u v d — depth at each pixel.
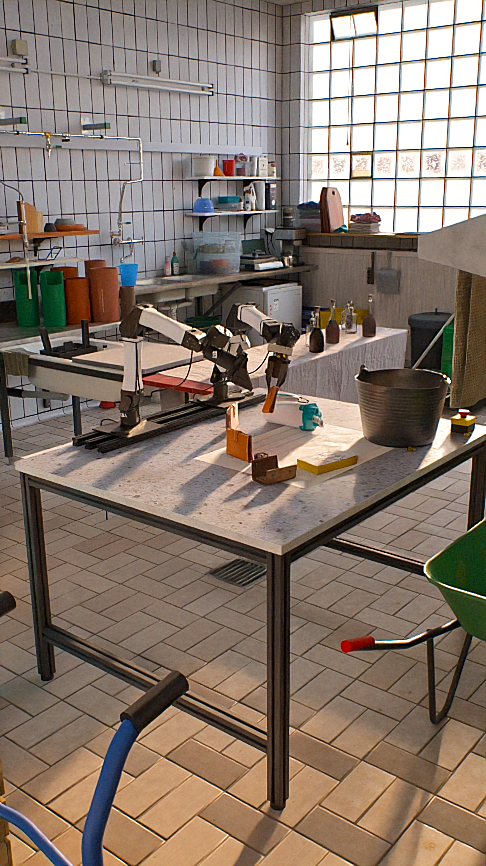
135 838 2.307
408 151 7.617
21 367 5.110
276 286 7.738
